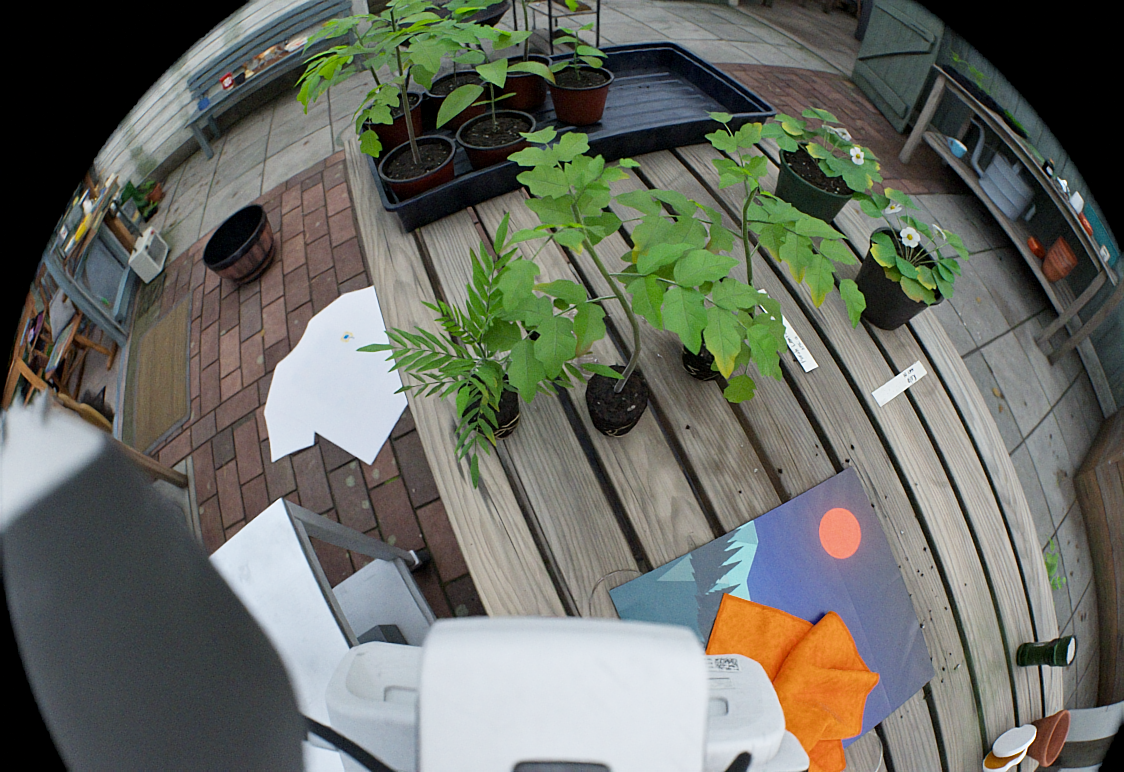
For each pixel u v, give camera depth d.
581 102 0.493
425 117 0.548
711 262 0.231
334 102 1.812
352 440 1.275
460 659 0.097
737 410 0.444
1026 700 0.348
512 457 0.425
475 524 0.410
